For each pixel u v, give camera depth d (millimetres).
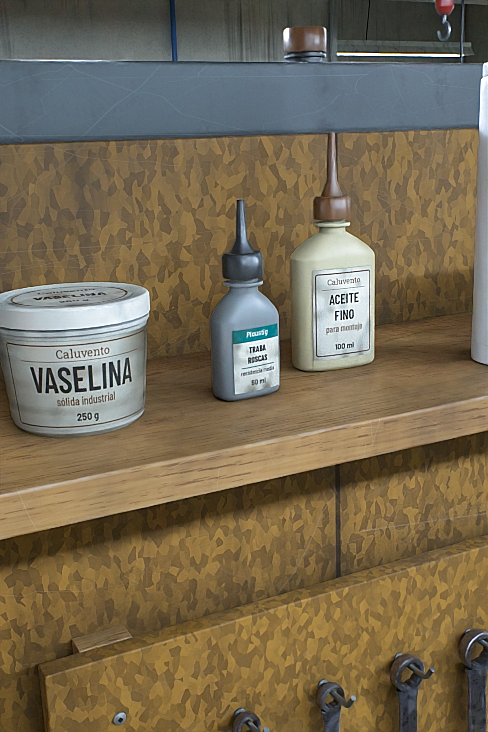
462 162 718
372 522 755
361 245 567
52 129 567
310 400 516
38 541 620
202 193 621
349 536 747
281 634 687
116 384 463
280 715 704
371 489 747
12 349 455
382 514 758
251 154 631
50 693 607
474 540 781
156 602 674
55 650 644
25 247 573
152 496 427
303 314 565
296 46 774
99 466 422
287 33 777
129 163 592
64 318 440
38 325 441
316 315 564
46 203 573
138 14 3508
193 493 437
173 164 606
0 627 621
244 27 3721
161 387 554
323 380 557
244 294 508
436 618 761
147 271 614
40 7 3336
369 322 580
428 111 695
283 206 652
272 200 647
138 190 599
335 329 569
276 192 647
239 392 514
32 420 464
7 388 475
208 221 627
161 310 625
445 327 695
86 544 637
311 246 559
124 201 596
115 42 3491
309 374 572
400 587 734
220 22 3669
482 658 779
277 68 629
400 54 5654
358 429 475
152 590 670
